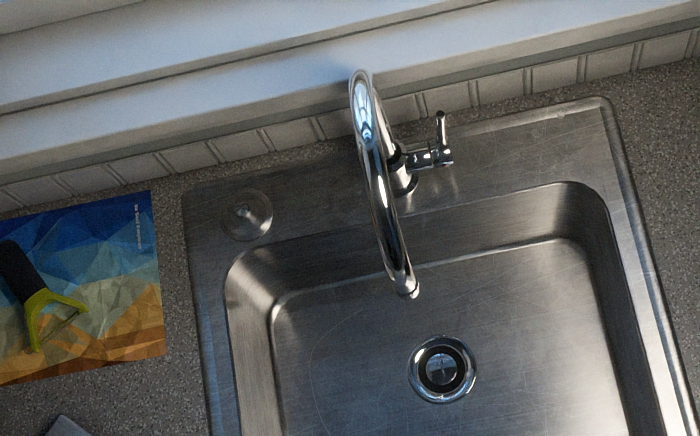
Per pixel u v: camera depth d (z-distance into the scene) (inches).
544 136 50.30
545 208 52.13
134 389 50.03
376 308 56.20
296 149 52.26
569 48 47.58
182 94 43.43
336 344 55.98
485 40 41.97
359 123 36.68
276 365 56.13
